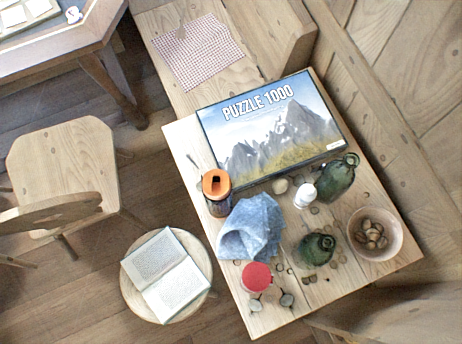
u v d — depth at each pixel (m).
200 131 1.188
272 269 1.057
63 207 1.066
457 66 0.722
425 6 0.736
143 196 1.870
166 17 1.638
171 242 1.325
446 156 0.852
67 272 1.763
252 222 1.034
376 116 1.035
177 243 1.322
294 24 1.212
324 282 1.045
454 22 0.688
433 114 0.838
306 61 1.284
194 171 1.148
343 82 1.154
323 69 1.222
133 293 1.300
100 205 1.392
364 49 0.982
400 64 0.875
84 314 1.706
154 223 1.828
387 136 1.047
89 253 1.788
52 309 1.714
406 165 0.994
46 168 1.439
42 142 1.472
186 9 1.649
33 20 1.252
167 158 1.930
